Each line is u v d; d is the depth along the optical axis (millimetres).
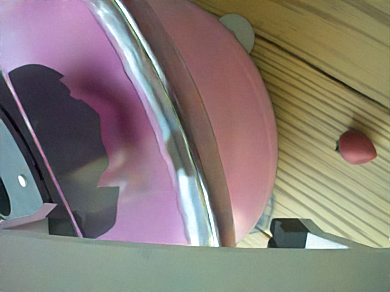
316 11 229
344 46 228
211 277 68
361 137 226
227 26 265
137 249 77
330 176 269
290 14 240
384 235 259
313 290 65
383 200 250
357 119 241
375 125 235
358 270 73
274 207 309
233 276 69
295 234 119
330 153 262
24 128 159
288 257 79
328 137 259
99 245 77
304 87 255
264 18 252
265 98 229
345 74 235
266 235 325
